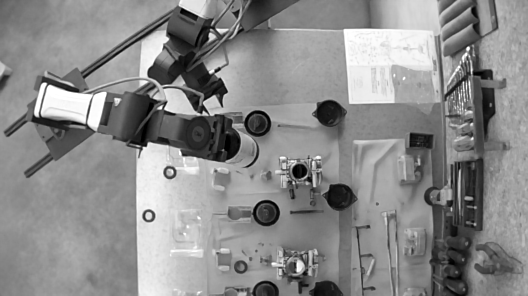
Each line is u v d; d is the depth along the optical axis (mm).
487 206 920
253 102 1245
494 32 873
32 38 2179
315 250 1162
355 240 1218
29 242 2105
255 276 1212
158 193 1228
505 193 840
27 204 2118
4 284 2088
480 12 927
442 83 1236
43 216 2114
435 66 1246
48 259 2099
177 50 894
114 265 2099
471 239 993
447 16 1060
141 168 1233
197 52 911
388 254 1208
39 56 2171
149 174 1232
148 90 1239
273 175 1231
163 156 1235
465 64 984
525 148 764
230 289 1193
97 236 2109
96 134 2143
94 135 2143
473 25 970
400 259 1214
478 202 942
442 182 1230
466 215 1010
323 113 1239
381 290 1207
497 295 835
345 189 1226
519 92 783
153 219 1217
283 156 1234
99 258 2101
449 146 1154
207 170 1231
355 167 1229
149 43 1257
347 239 1220
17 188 2124
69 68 2166
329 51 1255
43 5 2191
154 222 1223
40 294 2086
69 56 2171
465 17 961
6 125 2146
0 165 2132
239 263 1208
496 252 861
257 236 1220
